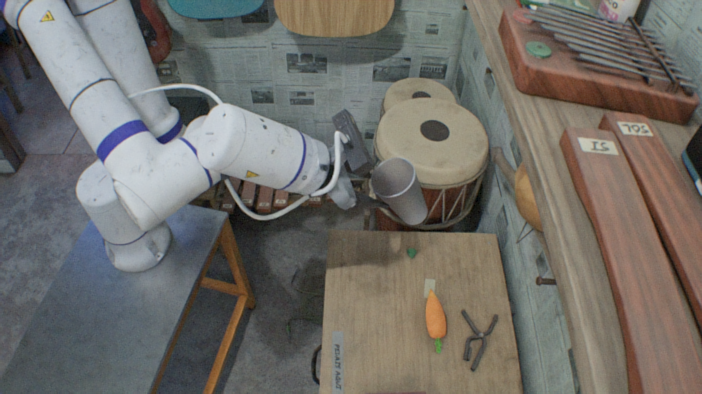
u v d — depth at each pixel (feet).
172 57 5.424
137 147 2.166
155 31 4.651
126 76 3.001
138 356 3.323
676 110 1.284
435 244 3.595
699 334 0.848
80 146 7.657
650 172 1.084
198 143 2.129
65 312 3.512
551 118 1.304
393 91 4.735
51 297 3.592
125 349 3.351
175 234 4.097
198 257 3.949
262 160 2.092
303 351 5.438
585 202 1.050
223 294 5.898
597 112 1.340
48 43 2.112
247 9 4.524
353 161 2.289
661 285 0.861
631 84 1.271
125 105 2.232
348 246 3.566
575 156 1.118
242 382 5.147
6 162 6.964
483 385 2.864
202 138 2.106
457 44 5.245
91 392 3.089
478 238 3.640
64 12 2.207
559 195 1.107
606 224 0.968
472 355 3.005
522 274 3.224
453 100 4.675
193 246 4.021
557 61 1.318
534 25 1.464
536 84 1.330
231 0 4.427
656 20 1.611
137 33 2.966
